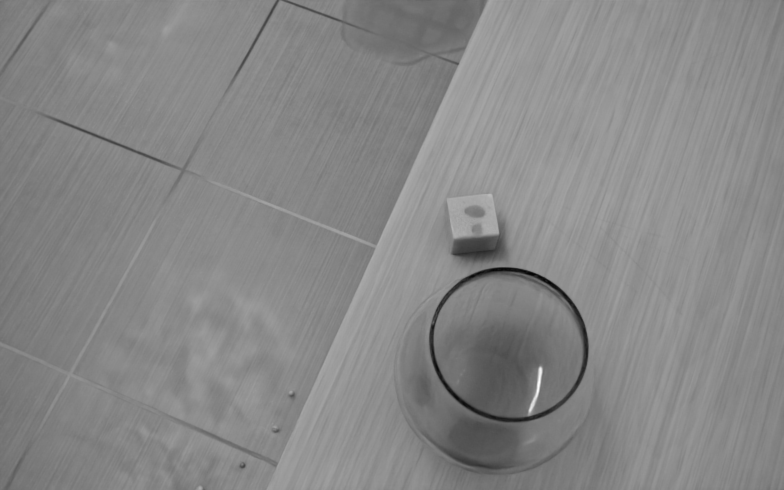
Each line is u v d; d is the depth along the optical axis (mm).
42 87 1469
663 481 472
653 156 541
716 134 547
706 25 576
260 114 1458
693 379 492
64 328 1324
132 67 1486
